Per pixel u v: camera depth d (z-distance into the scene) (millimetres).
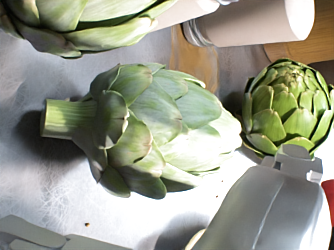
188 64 447
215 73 487
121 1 210
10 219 167
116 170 285
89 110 293
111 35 225
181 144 282
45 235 161
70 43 229
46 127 285
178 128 278
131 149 272
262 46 581
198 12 318
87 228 332
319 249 150
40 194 302
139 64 290
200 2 310
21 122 293
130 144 272
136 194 377
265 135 471
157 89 281
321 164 227
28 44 301
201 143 293
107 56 359
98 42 231
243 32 403
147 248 384
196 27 429
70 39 229
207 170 325
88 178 336
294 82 451
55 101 291
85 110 293
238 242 142
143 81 279
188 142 285
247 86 506
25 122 296
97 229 340
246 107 478
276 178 177
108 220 350
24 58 298
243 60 539
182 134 281
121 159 277
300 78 453
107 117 276
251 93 482
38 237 159
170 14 323
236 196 162
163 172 292
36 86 304
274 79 463
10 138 286
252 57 557
